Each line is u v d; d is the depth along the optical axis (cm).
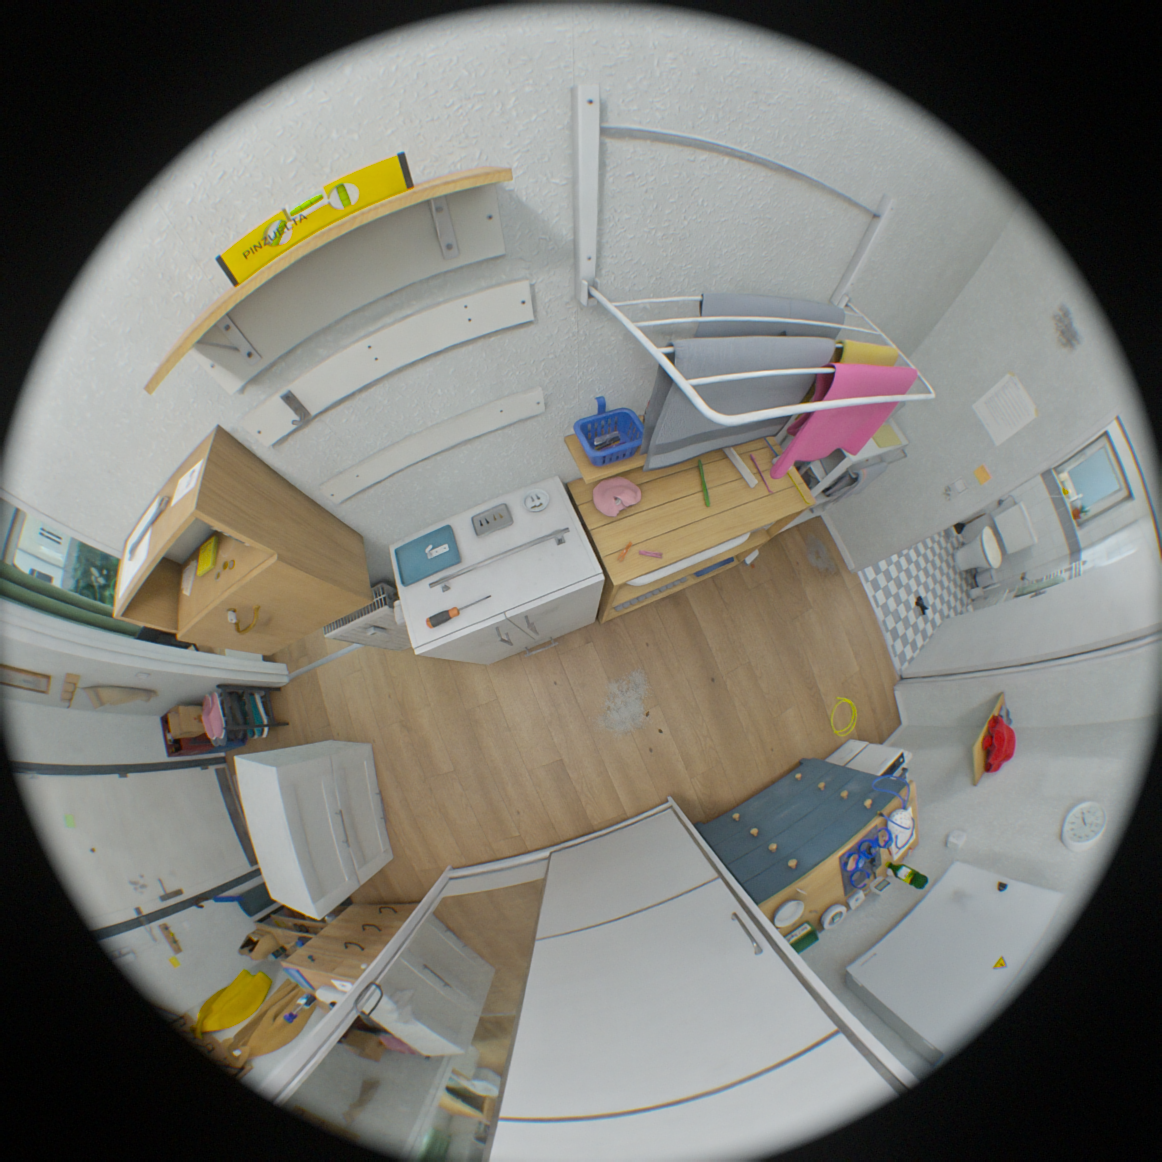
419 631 89.0
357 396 45.9
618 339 58.1
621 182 23.8
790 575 181.9
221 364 22.1
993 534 152.9
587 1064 19.2
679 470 107.9
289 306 22.8
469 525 96.7
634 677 168.9
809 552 185.8
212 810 109.5
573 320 50.3
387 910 116.2
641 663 170.7
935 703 124.4
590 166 19.4
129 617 26.2
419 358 44.2
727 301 41.3
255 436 37.3
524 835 147.8
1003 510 133.6
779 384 46.8
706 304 41.5
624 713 164.4
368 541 88.6
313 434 47.3
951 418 73.9
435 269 30.2
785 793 128.1
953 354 55.5
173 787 84.4
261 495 43.0
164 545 25.0
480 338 47.3
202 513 27.5
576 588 91.9
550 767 157.7
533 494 98.5
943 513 99.0
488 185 19.9
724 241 36.3
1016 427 41.3
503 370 56.6
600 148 17.4
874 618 174.3
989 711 81.3
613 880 97.0
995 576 154.8
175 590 42.5
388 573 111.5
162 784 75.7
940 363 64.8
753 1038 16.0
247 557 45.2
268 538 43.6
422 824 147.7
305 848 82.5
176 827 69.2
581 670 170.1
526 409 67.6
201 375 21.2
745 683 167.0
